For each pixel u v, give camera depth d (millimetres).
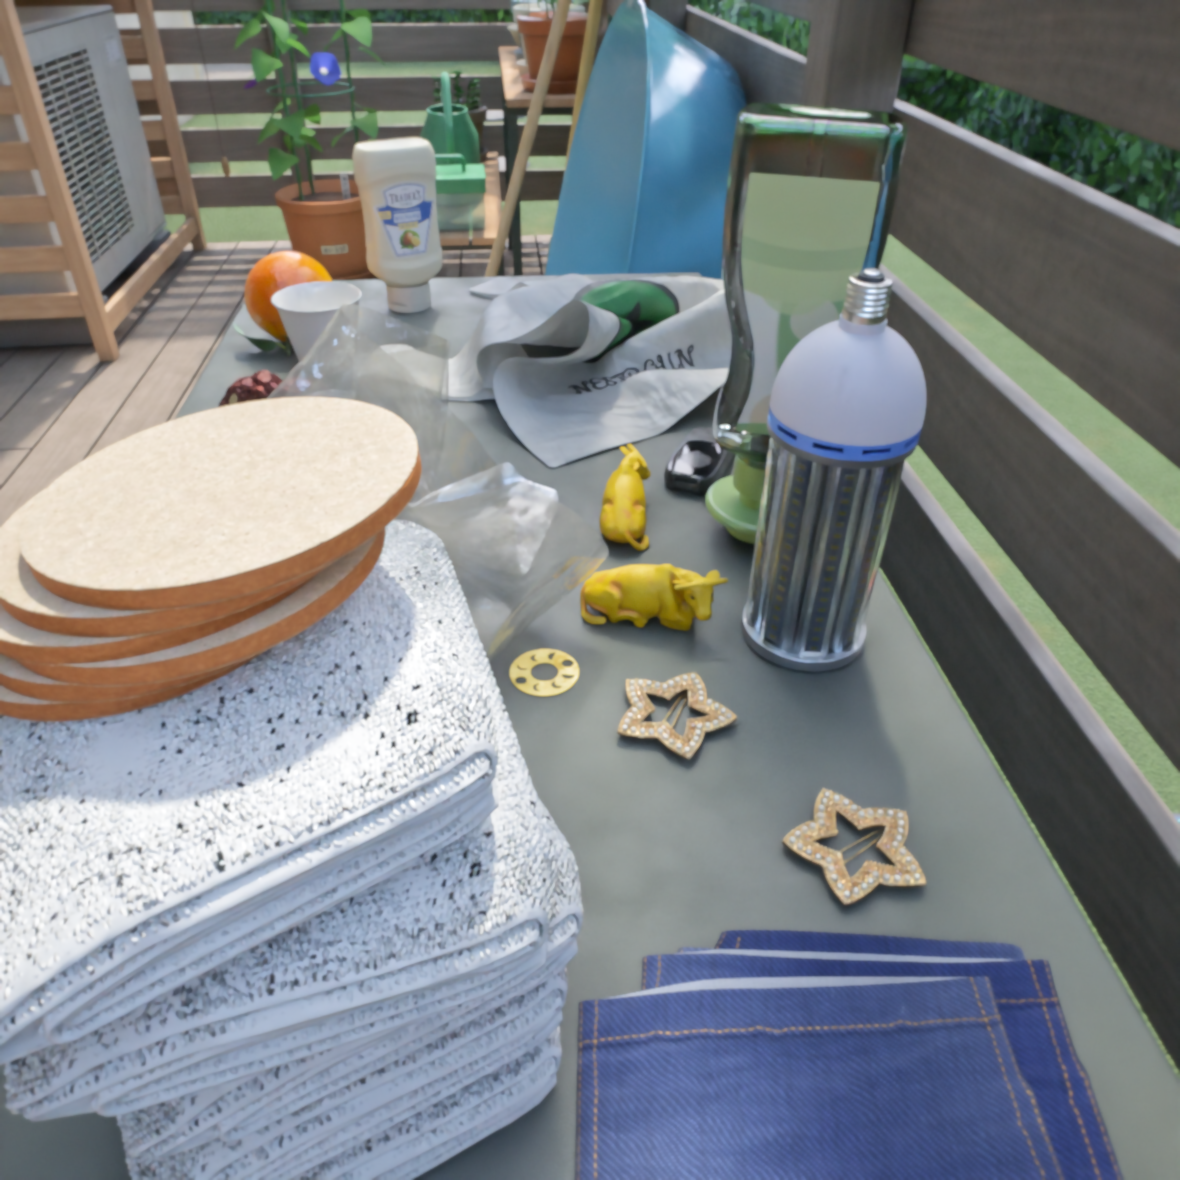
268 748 204
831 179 418
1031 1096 285
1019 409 603
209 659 204
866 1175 267
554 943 246
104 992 175
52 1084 189
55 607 201
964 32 641
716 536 561
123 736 210
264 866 185
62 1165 276
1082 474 539
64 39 2105
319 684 220
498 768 241
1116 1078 301
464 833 212
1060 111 3733
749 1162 270
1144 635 492
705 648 477
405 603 246
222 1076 198
